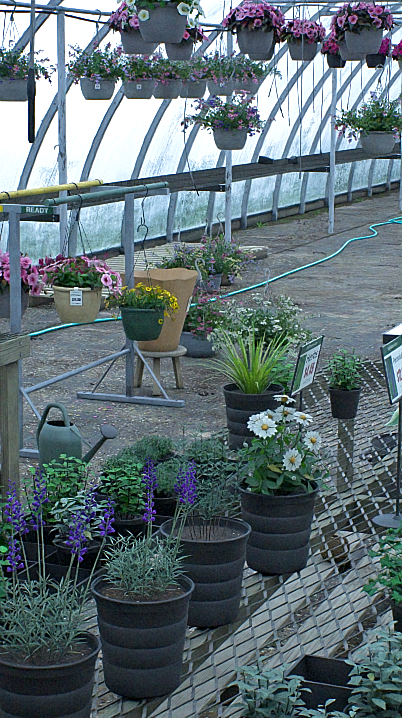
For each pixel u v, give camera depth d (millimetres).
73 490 3174
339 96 20328
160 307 8099
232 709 3717
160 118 14826
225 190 14707
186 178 15043
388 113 11461
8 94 10362
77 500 3173
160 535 3178
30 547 3064
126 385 8423
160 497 3293
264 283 13418
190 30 11974
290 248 16378
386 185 25271
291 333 9276
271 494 3016
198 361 9699
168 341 8606
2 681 2143
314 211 21152
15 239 7007
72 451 6721
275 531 3018
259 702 2282
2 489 5992
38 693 2125
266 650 4756
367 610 4449
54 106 12530
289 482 3044
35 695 2128
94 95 11653
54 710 2136
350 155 20207
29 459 7147
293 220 19800
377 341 10502
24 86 10374
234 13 9196
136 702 2428
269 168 16900
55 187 7794
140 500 3153
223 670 3964
